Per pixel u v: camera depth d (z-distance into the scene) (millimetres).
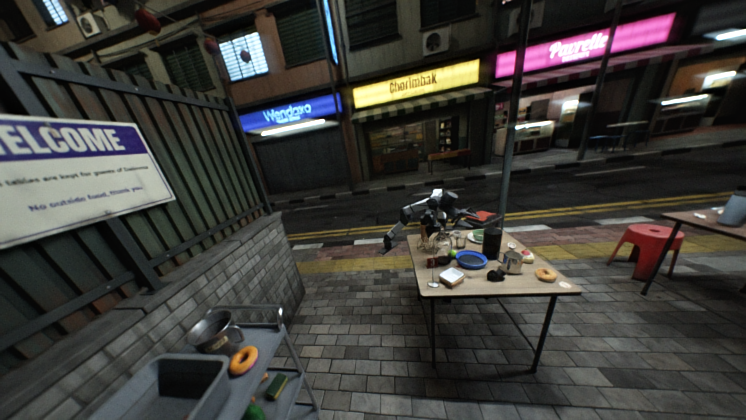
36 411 585
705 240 2053
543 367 1271
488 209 3675
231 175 1543
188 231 1174
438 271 1234
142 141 951
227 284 1284
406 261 2596
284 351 1681
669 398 1050
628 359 1236
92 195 772
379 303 2001
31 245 674
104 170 812
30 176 642
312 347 1673
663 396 1060
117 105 916
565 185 4134
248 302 1446
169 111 1140
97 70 863
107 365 736
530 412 1090
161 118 1094
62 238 726
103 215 796
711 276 1665
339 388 1355
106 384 726
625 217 2710
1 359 604
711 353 1197
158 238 1038
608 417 1024
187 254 1174
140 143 942
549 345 1384
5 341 595
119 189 851
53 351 684
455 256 1309
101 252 819
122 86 931
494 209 3630
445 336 1569
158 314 904
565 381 1187
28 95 657
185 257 1142
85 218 748
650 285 1566
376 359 1495
